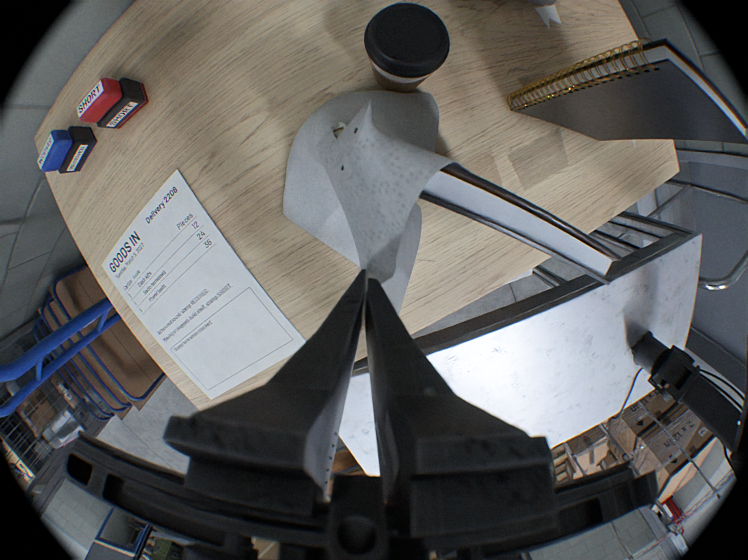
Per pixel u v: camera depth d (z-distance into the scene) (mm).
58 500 1579
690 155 692
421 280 345
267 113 272
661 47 77
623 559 1677
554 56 249
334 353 74
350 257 331
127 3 187
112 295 338
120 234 307
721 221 741
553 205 316
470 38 246
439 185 106
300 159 271
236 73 252
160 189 290
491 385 405
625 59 108
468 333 393
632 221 496
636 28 578
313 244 325
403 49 168
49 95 205
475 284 349
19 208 317
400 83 207
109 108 207
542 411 437
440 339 404
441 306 358
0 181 216
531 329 373
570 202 314
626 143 284
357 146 95
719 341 924
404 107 214
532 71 258
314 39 244
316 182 295
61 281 700
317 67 257
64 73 200
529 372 401
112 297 339
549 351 389
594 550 2064
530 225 112
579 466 1151
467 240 329
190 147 278
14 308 543
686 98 97
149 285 333
